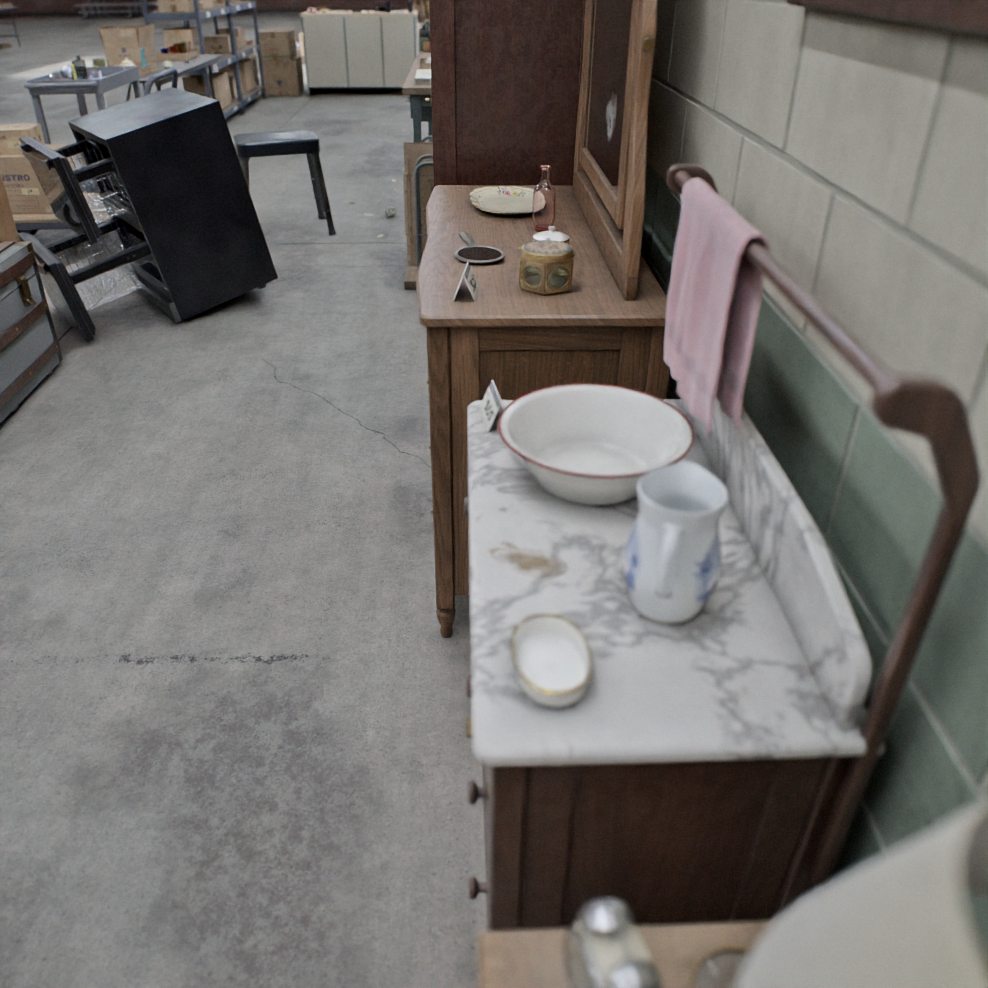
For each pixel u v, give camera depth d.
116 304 4.109
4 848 1.599
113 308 4.062
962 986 0.301
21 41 17.907
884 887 0.372
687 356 1.234
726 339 1.170
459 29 2.509
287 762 1.789
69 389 3.305
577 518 1.237
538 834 0.991
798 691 0.948
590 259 1.950
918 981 0.319
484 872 1.577
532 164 2.729
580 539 1.192
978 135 0.758
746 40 1.381
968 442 0.684
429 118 4.766
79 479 2.740
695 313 1.193
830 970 0.372
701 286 1.169
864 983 0.346
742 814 0.995
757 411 1.366
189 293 3.853
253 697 1.945
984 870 0.470
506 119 2.652
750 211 1.381
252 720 1.887
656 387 1.755
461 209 2.322
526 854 1.012
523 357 1.724
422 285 1.786
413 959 1.435
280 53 10.021
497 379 1.749
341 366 3.502
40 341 3.310
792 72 1.190
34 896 1.517
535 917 1.088
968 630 0.787
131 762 1.782
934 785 0.845
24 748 1.807
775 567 1.085
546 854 1.014
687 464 1.040
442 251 1.992
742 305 1.080
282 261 4.689
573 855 1.026
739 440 1.224
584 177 2.342
